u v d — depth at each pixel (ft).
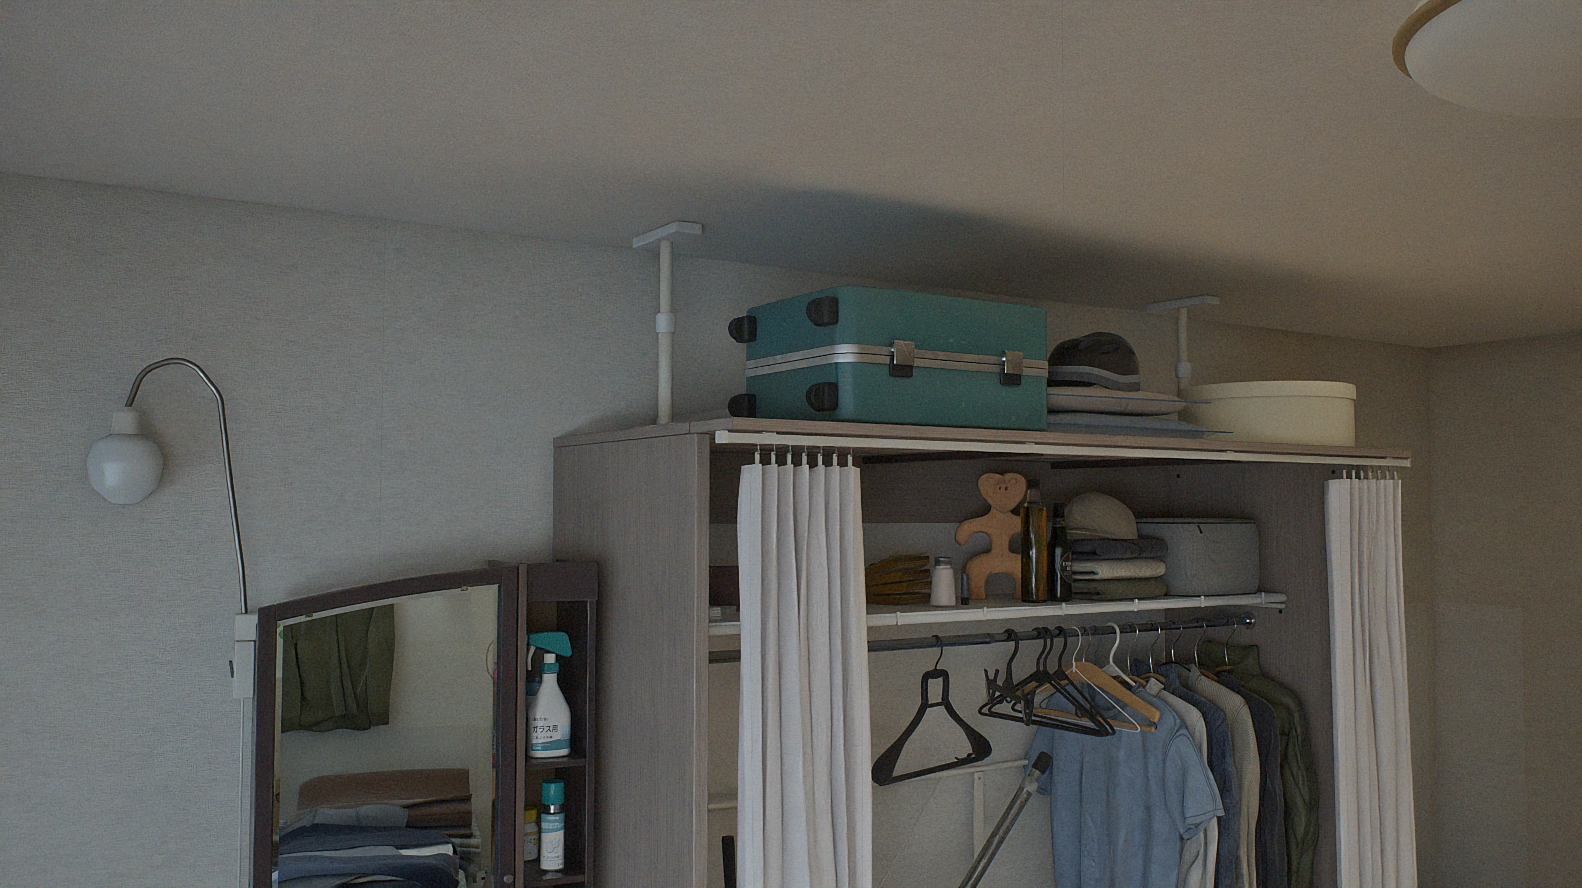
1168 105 5.895
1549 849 13.344
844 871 6.952
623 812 7.686
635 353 9.172
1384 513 9.898
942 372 7.628
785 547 6.977
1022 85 5.624
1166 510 11.978
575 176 7.183
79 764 7.194
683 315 9.396
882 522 10.179
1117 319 11.870
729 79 5.556
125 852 7.301
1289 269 9.889
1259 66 5.373
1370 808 9.563
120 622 7.332
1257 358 12.951
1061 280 10.393
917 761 10.410
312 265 7.984
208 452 7.619
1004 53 5.231
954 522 10.583
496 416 8.594
